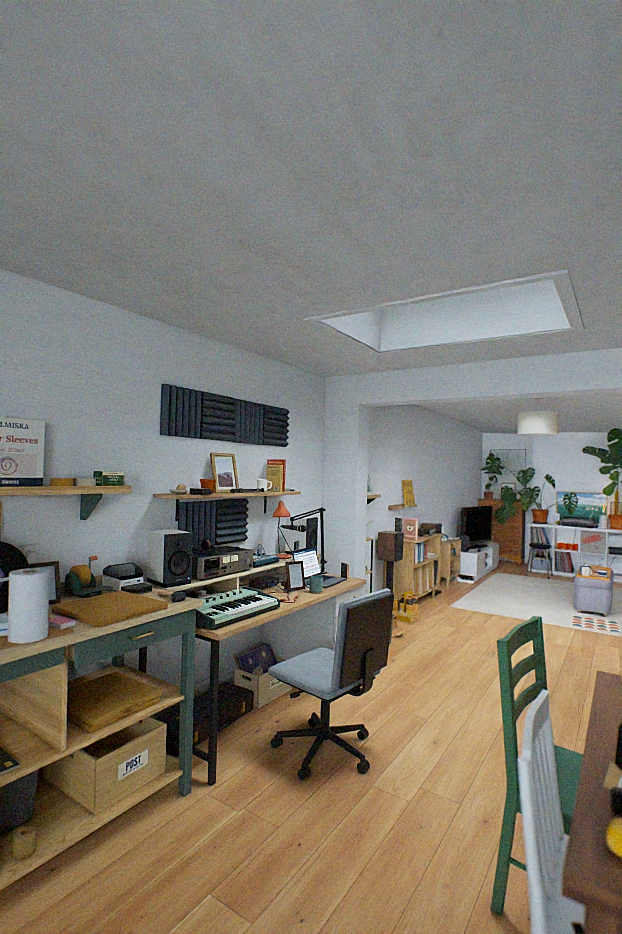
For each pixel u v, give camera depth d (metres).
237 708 2.865
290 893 1.675
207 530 3.061
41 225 1.676
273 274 2.063
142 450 2.680
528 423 4.636
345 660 2.260
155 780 2.097
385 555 5.031
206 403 3.028
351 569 4.072
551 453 7.871
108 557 2.513
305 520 3.555
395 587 5.244
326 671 2.490
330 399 4.234
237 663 3.149
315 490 4.165
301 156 1.276
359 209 1.530
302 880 1.733
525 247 1.747
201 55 0.962
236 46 0.940
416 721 2.904
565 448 7.757
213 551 2.766
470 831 1.997
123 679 2.206
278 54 0.956
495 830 2.004
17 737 1.786
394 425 5.533
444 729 2.818
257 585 3.095
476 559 6.824
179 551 2.535
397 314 3.231
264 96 1.069
